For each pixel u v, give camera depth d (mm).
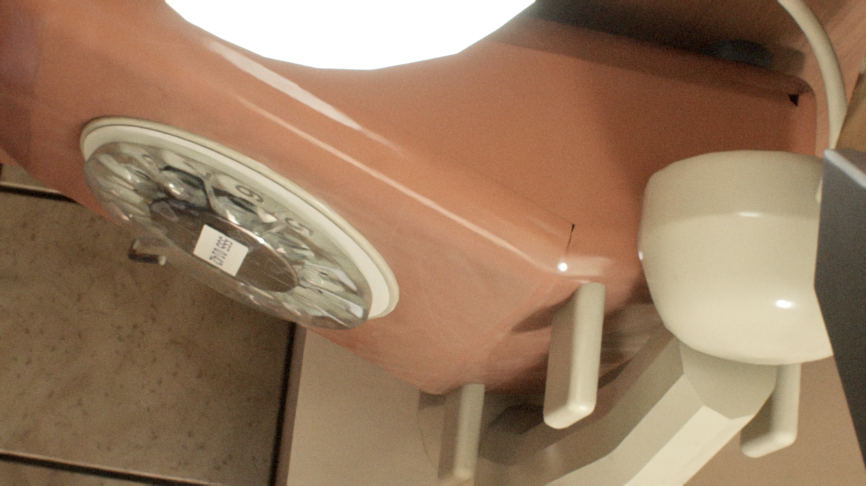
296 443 576
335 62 185
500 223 376
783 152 331
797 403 387
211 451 655
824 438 605
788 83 404
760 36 409
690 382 356
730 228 329
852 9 389
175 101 378
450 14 178
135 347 661
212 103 375
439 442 521
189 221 419
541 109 383
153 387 658
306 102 372
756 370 362
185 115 383
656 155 387
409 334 447
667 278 341
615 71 390
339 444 578
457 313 417
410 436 583
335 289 437
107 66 378
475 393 474
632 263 382
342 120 373
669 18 406
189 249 439
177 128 391
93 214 674
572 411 376
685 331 345
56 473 643
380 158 374
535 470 449
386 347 466
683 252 336
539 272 380
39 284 662
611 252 380
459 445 470
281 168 385
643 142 387
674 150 388
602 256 380
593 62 389
